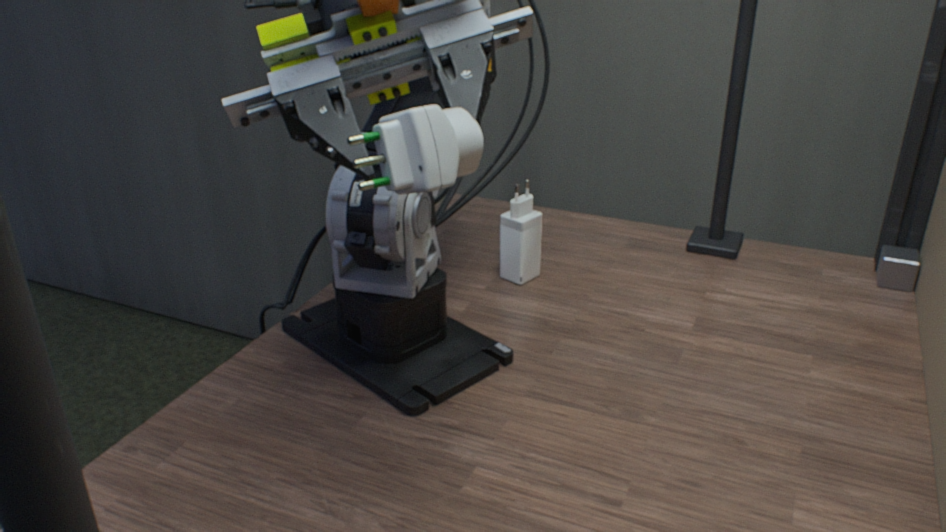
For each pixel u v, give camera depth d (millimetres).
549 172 1629
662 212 1560
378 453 620
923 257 842
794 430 643
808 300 842
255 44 1812
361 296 698
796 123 1388
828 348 755
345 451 623
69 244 2414
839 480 589
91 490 585
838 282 879
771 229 1483
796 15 1318
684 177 1513
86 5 1983
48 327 2308
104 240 2334
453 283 884
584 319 809
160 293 2325
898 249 872
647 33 1432
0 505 166
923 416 658
